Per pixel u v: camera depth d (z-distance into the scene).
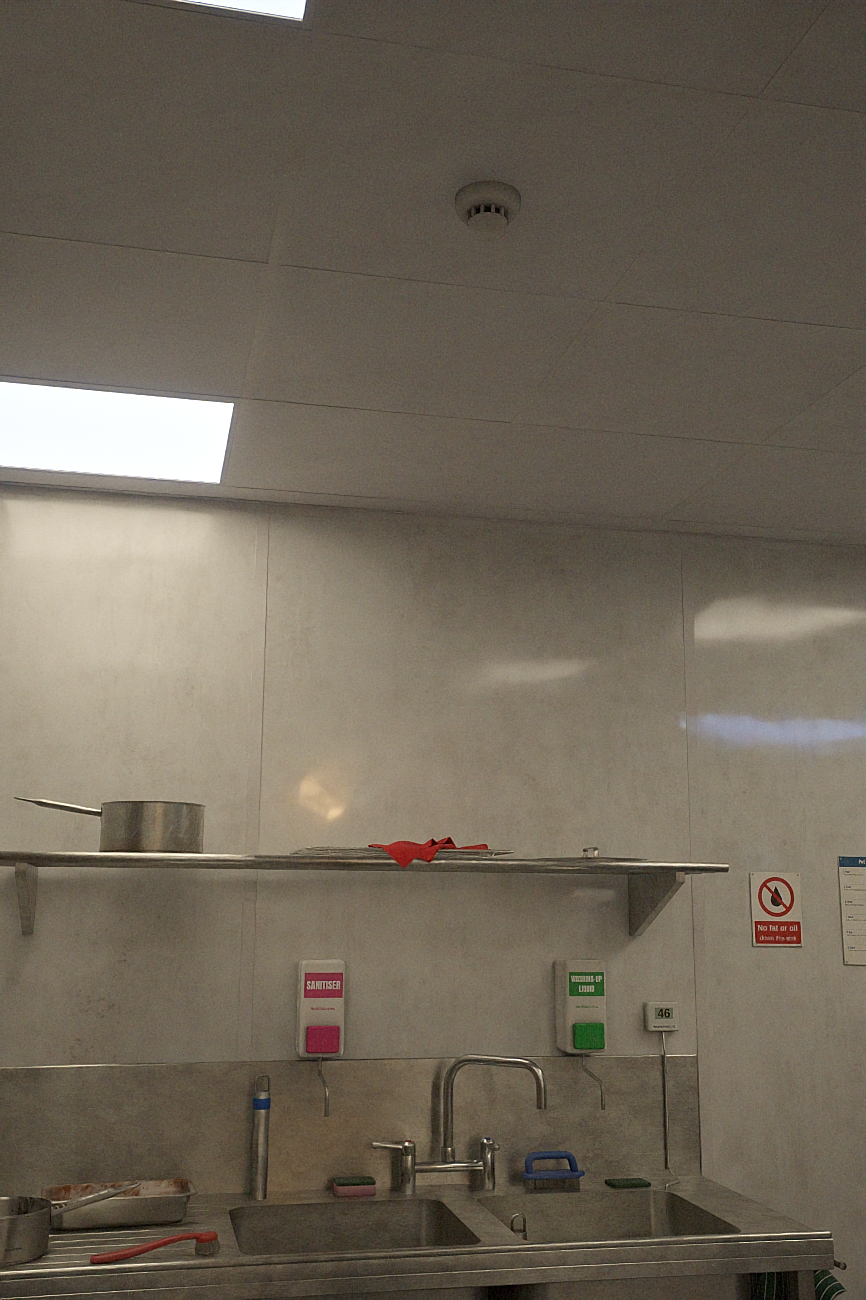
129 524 3.393
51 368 2.630
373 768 3.411
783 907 3.581
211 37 1.634
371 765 3.411
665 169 1.911
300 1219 3.007
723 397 2.747
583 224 2.063
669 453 3.083
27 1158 3.039
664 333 2.447
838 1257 3.434
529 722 3.529
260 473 3.246
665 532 3.713
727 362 2.573
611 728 3.577
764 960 3.546
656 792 3.570
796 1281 2.757
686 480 3.274
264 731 3.367
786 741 3.685
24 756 3.226
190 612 3.384
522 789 3.489
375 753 3.420
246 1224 2.979
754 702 3.686
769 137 1.834
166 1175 3.097
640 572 3.686
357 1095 3.226
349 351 2.535
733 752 3.643
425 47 1.648
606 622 3.634
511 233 2.092
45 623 3.298
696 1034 3.465
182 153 1.881
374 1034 3.282
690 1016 3.471
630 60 1.671
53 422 2.928
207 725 3.338
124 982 3.176
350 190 1.972
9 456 3.151
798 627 3.762
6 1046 3.093
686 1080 3.415
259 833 3.315
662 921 3.504
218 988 3.221
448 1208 2.977
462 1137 3.262
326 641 3.448
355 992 3.292
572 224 2.063
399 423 2.906
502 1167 3.270
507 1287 2.734
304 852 3.296
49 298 2.329
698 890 3.541
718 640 3.699
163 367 2.618
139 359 2.581
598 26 1.608
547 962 3.414
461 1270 2.569
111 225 2.079
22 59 1.681
